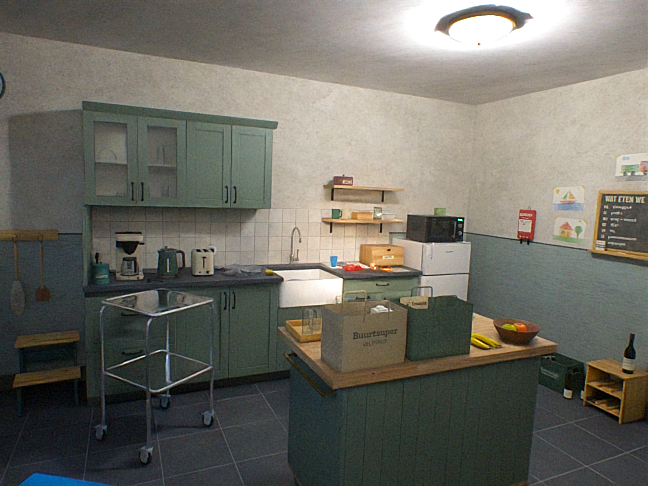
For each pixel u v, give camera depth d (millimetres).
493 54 3159
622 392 3218
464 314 2037
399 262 4356
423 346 1969
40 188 3320
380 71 3717
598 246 3630
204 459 2619
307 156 4173
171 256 3331
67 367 3272
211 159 3487
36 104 3245
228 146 3522
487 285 4811
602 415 3358
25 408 3120
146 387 2473
